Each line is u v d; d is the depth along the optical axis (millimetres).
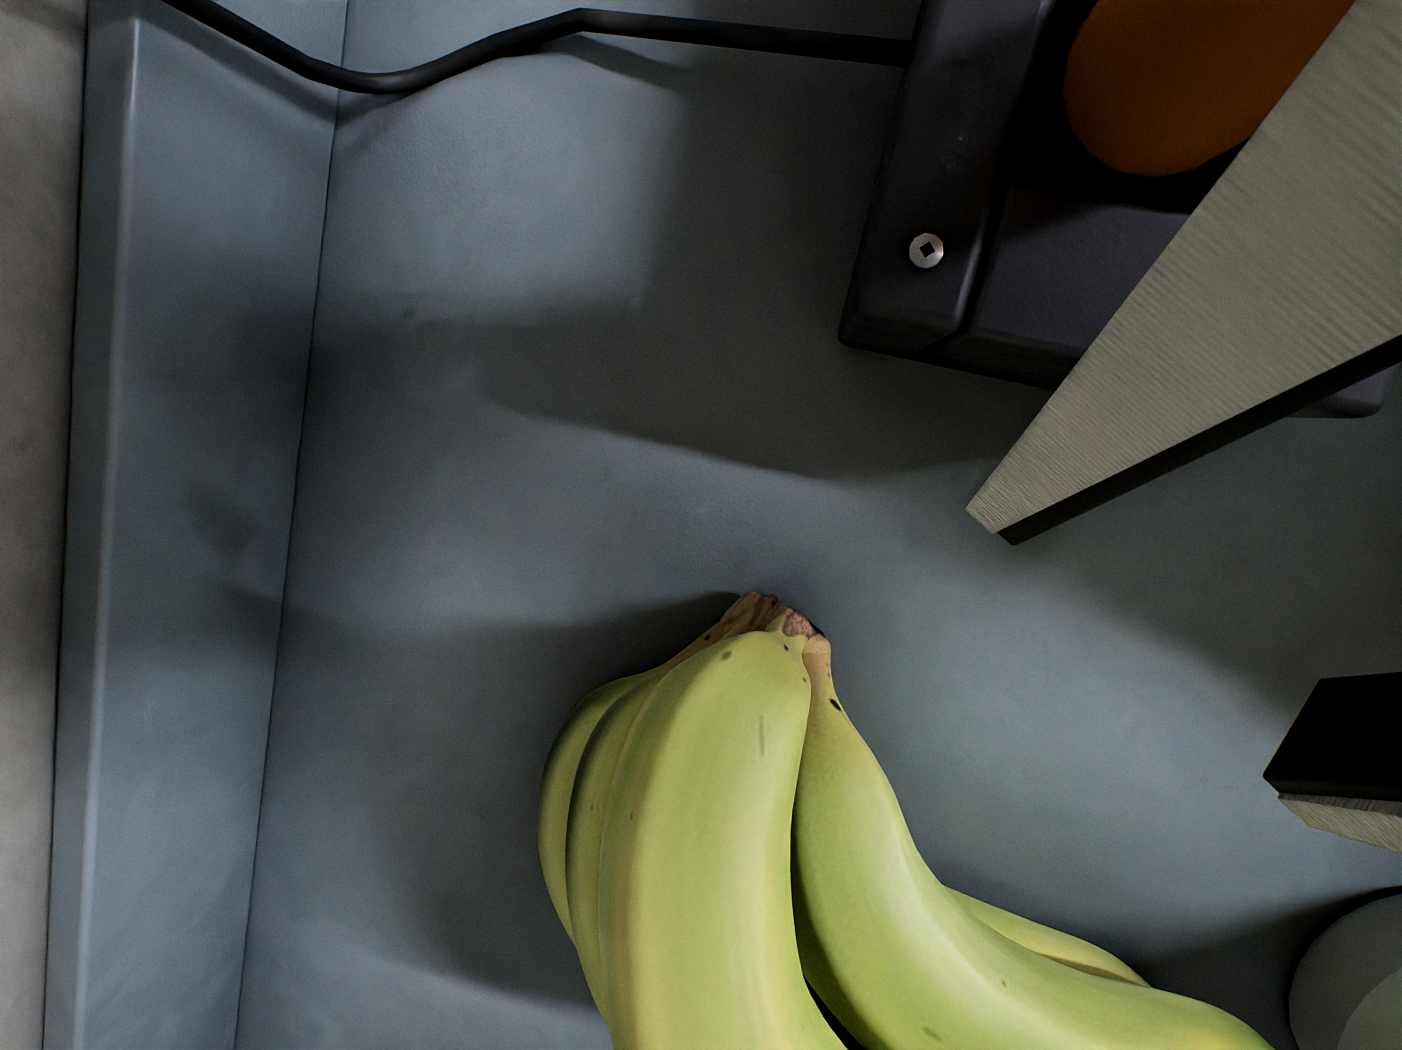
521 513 204
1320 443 170
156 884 196
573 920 149
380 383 204
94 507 156
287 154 179
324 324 204
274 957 245
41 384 150
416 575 213
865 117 174
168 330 159
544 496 203
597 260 189
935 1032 129
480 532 207
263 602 211
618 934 112
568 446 199
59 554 163
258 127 169
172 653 182
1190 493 177
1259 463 173
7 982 177
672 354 190
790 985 113
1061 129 113
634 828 114
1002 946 145
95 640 162
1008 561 186
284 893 240
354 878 235
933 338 132
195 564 182
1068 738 191
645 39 178
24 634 160
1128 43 91
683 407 192
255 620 210
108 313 147
